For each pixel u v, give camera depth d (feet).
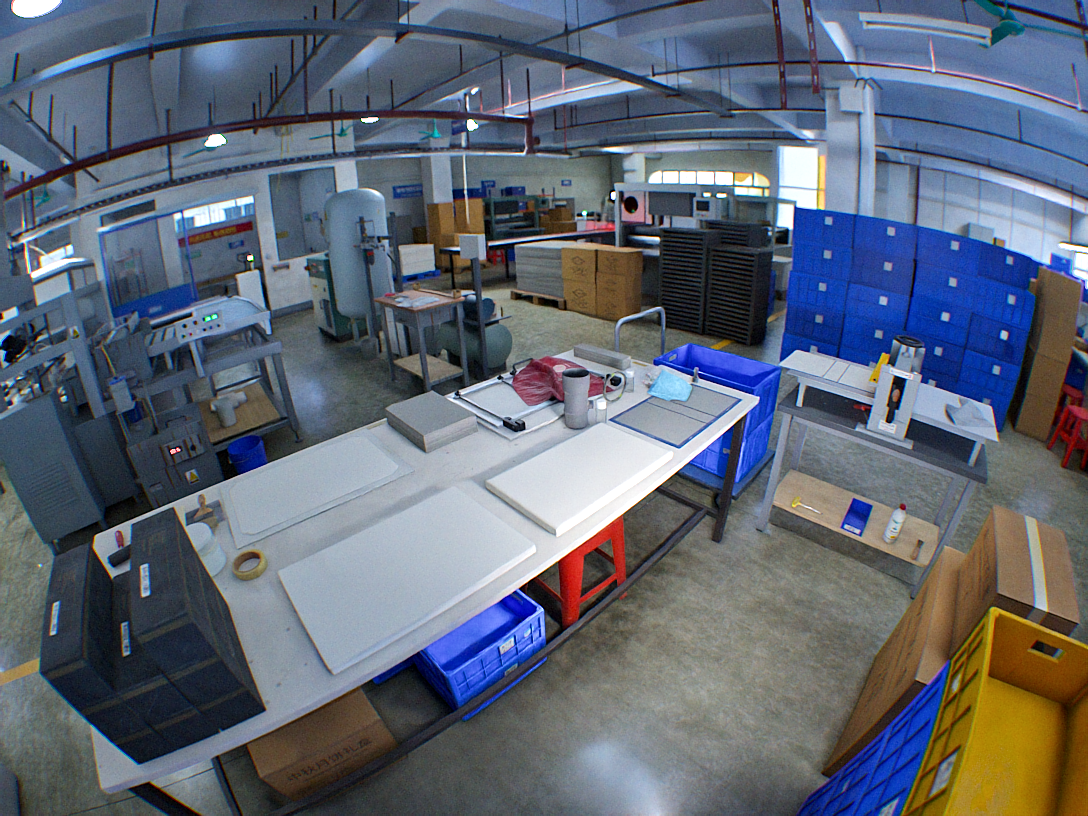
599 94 20.621
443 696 4.555
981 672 1.259
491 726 4.261
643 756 3.809
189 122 15.946
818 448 9.093
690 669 4.787
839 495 6.648
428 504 3.934
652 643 5.223
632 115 26.678
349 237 14.746
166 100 9.678
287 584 2.981
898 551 5.232
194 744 1.681
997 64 6.721
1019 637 1.375
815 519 6.220
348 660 2.441
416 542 3.476
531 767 3.783
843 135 12.891
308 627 2.629
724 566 6.334
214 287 28.920
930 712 1.646
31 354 5.441
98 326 8.075
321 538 3.604
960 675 1.543
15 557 5.175
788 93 18.917
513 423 5.175
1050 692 1.087
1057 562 1.860
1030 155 12.748
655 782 3.502
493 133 35.963
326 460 4.762
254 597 2.914
